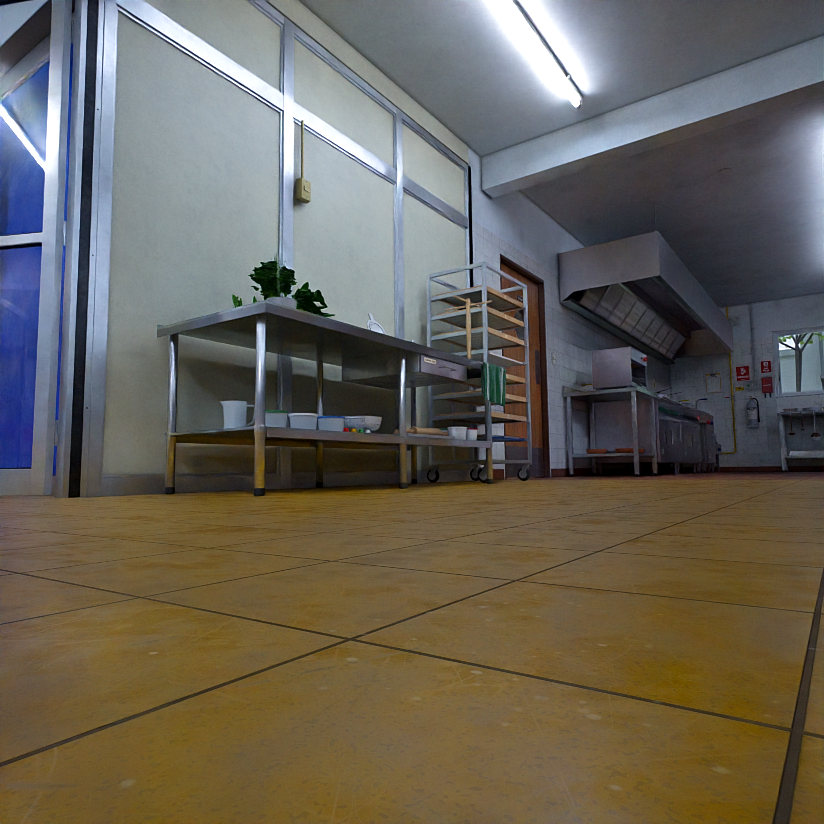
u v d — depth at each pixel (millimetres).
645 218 6618
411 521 1048
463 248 4975
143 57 2703
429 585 465
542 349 6217
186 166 2847
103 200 2483
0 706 234
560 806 160
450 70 4133
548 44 3895
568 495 1991
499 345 4612
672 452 7128
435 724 212
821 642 306
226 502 1788
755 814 156
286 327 2586
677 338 9970
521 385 5805
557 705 227
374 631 334
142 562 605
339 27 3725
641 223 6751
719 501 1558
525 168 5014
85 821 156
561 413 6453
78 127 2424
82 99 2445
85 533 909
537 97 4444
